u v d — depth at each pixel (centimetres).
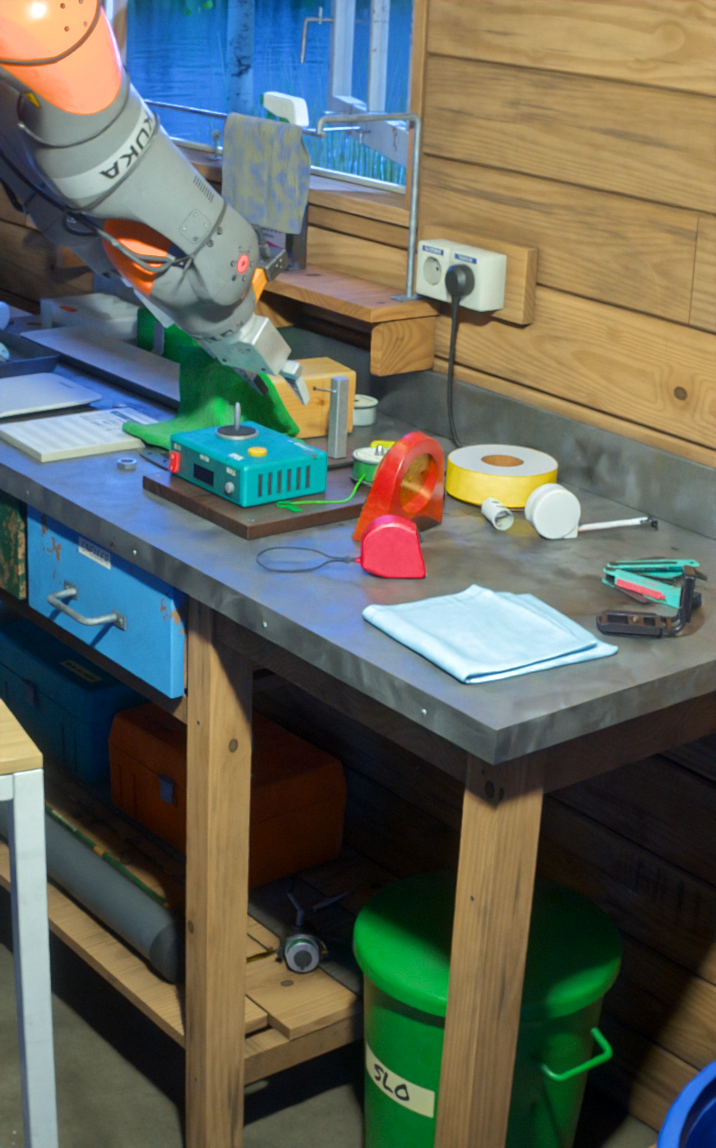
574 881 250.5
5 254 350.5
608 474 228.2
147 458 235.7
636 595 195.5
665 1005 239.9
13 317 313.5
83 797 292.4
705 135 206.9
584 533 216.0
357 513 217.3
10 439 240.6
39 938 173.7
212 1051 225.5
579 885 249.8
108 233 198.8
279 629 188.1
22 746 168.3
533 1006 203.7
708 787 226.5
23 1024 176.9
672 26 207.2
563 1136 219.0
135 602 213.5
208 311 204.8
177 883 268.0
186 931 222.7
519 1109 211.3
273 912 261.5
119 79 177.8
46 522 228.0
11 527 236.2
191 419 244.4
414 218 245.2
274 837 266.6
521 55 228.3
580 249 227.1
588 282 227.2
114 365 282.0
